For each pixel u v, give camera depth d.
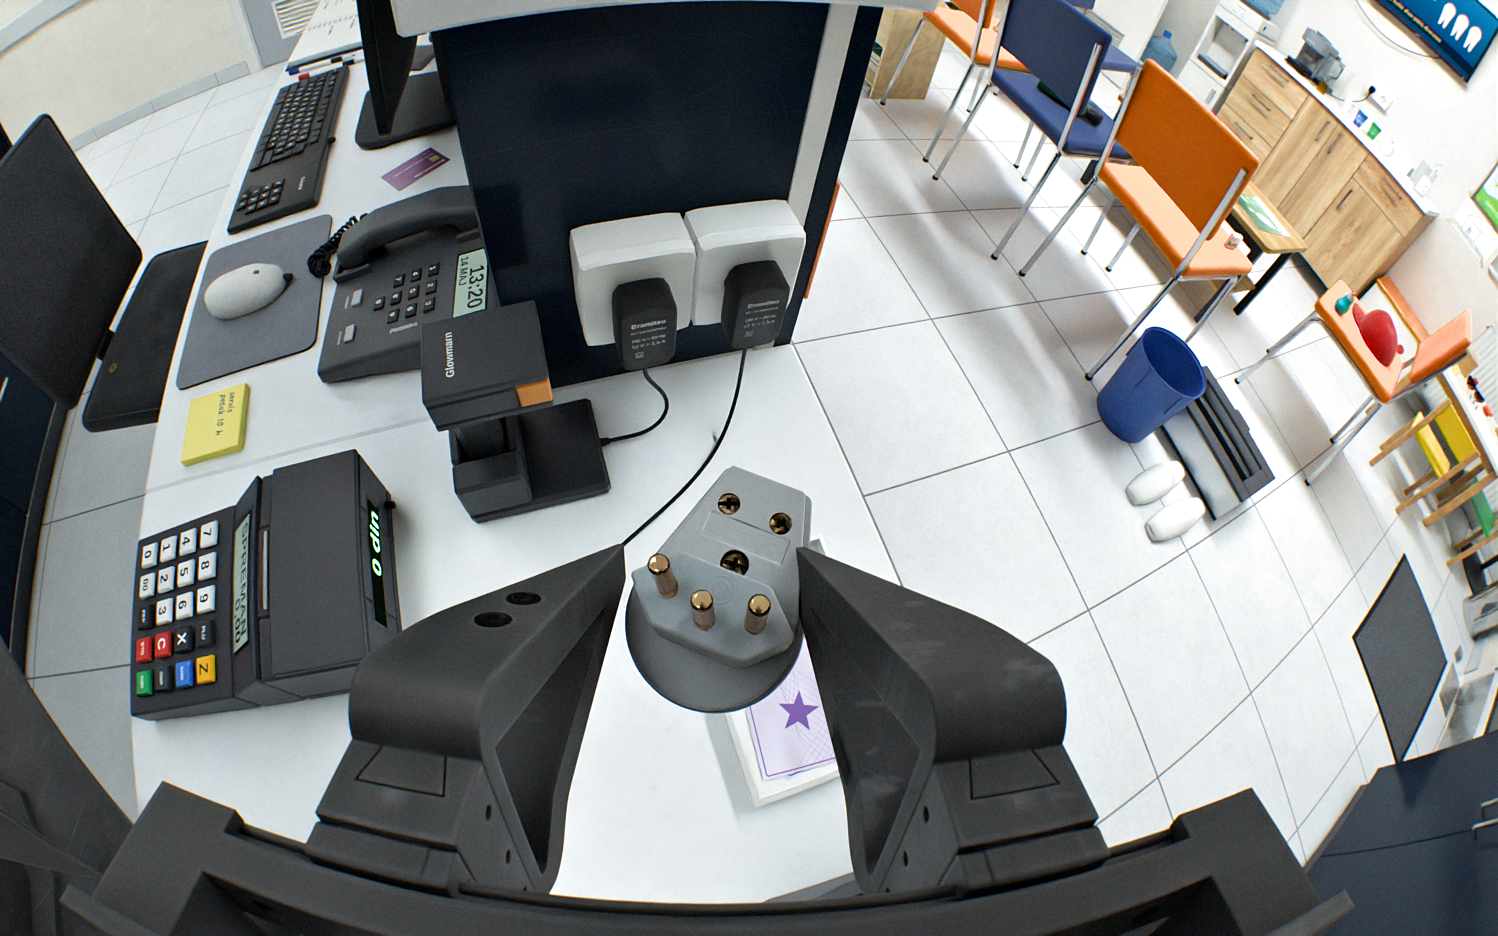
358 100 0.800
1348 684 1.173
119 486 1.131
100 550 1.035
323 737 0.367
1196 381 1.384
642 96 0.334
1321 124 1.902
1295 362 1.910
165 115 2.076
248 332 0.542
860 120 2.250
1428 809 0.609
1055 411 1.567
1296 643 1.244
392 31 0.523
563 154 0.351
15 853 0.092
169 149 1.907
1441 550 1.495
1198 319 1.884
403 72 0.580
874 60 2.359
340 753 0.363
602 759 0.393
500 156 0.336
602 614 0.124
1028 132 2.088
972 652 0.077
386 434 0.505
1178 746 1.093
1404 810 0.690
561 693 0.107
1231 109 2.412
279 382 0.519
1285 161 2.195
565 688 0.108
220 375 0.511
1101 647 1.219
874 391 1.527
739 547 0.140
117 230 0.841
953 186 2.079
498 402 0.372
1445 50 1.156
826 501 0.518
